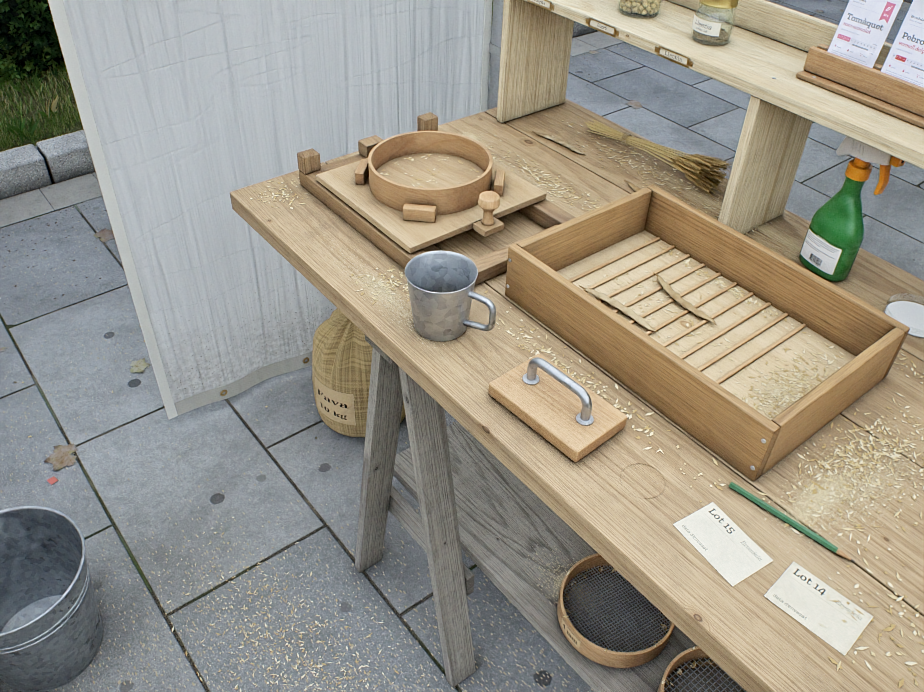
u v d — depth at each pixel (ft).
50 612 4.625
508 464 3.143
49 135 10.210
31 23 11.013
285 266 6.717
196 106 5.474
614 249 4.095
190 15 5.111
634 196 4.033
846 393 3.183
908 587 2.669
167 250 5.897
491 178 4.273
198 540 6.063
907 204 10.313
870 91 3.520
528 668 5.377
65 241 9.035
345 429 6.781
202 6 5.134
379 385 4.233
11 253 8.827
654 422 3.227
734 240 3.802
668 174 4.796
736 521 2.863
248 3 5.304
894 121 3.405
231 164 5.899
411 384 3.926
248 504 6.337
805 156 11.230
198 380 6.743
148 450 6.723
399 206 4.091
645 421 3.230
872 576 2.706
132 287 5.879
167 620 5.554
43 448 6.697
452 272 3.623
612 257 4.039
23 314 8.027
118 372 7.433
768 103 3.743
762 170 4.058
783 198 4.387
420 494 4.340
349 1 5.785
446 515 4.489
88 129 5.065
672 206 4.027
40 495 6.323
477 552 4.904
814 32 3.914
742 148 3.864
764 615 2.578
